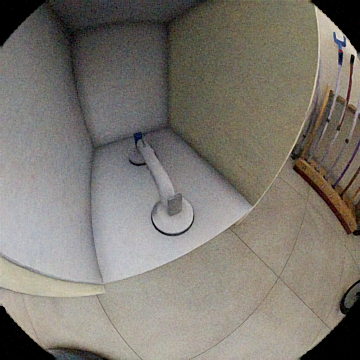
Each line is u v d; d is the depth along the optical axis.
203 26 0.159
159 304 0.193
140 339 0.107
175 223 0.217
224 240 0.322
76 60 0.203
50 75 0.102
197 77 0.284
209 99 0.286
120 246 0.203
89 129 0.405
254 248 0.292
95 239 0.205
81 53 0.195
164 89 0.453
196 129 0.392
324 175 0.414
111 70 0.303
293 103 0.114
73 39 0.134
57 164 0.152
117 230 0.227
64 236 0.115
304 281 0.156
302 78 0.078
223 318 0.155
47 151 0.124
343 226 0.214
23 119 0.060
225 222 0.245
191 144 0.455
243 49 0.133
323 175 0.418
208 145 0.365
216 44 0.172
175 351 0.084
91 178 0.334
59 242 0.098
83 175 0.273
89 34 0.155
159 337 0.119
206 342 0.103
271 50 0.092
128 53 0.285
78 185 0.226
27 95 0.056
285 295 0.152
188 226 0.232
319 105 0.360
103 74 0.298
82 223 0.187
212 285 0.230
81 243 0.152
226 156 0.311
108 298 0.184
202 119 0.345
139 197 0.291
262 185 0.230
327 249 0.193
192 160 0.398
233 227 0.350
